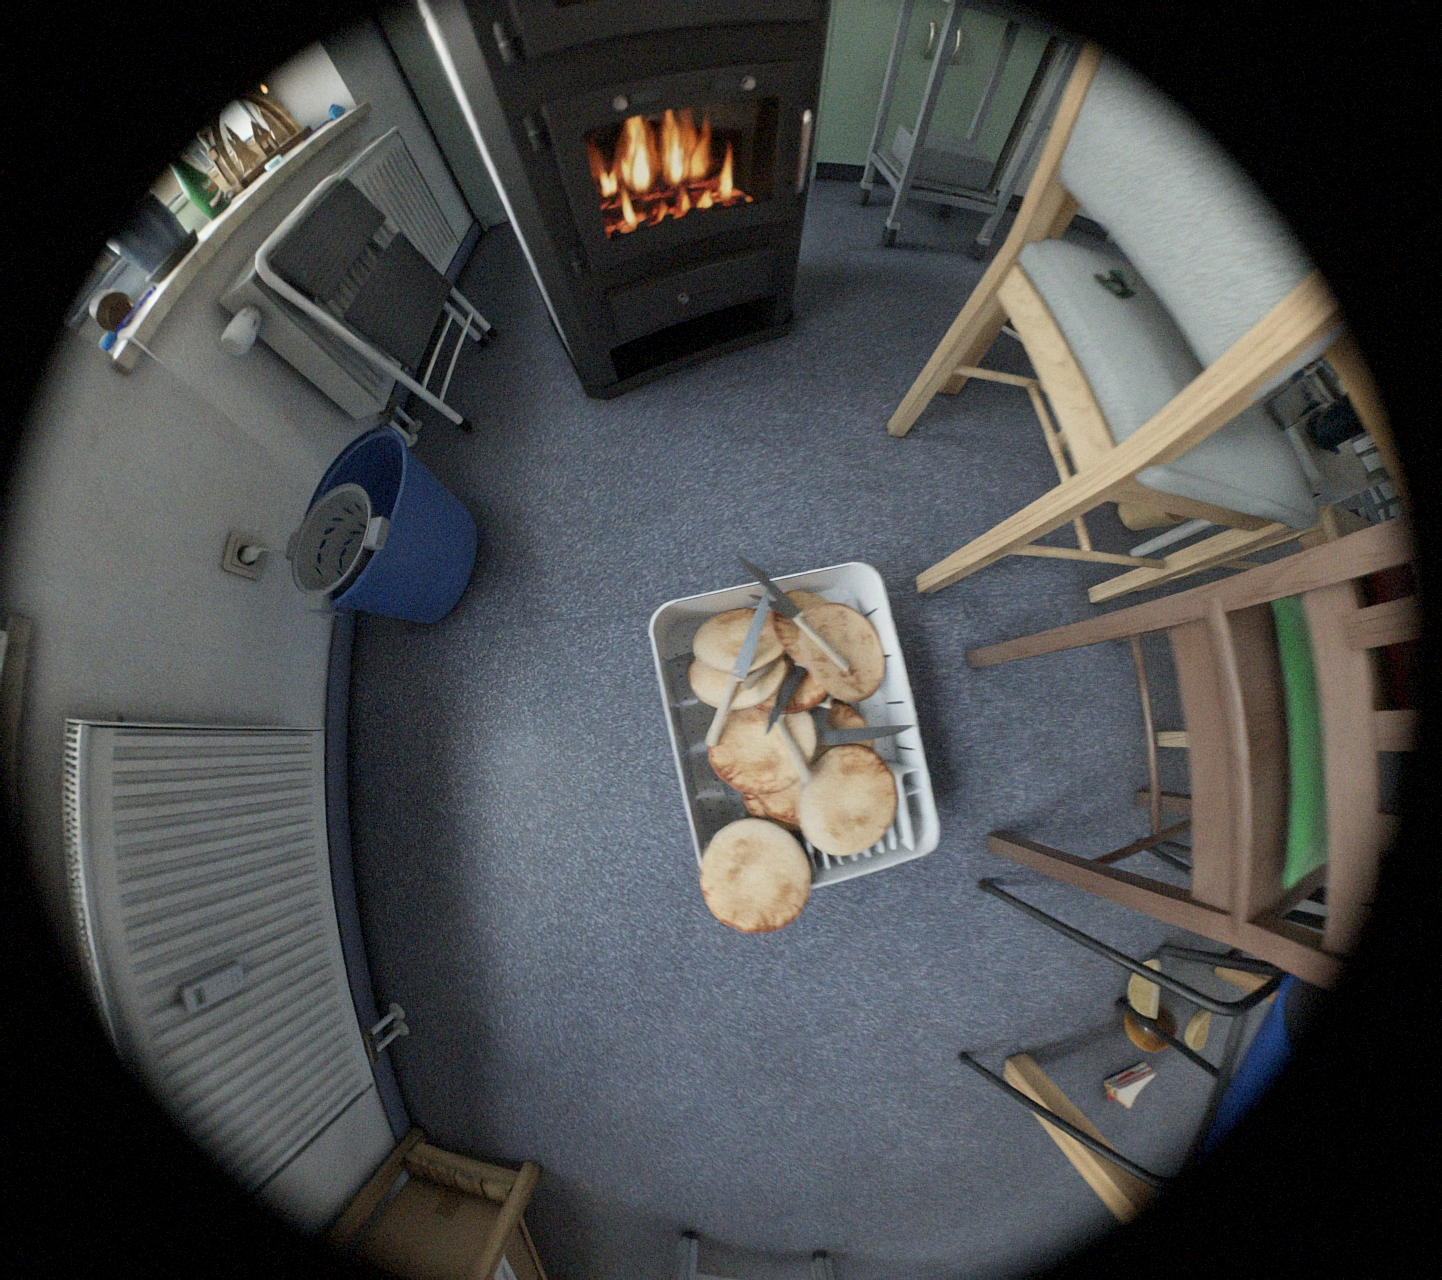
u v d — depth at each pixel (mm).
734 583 736
